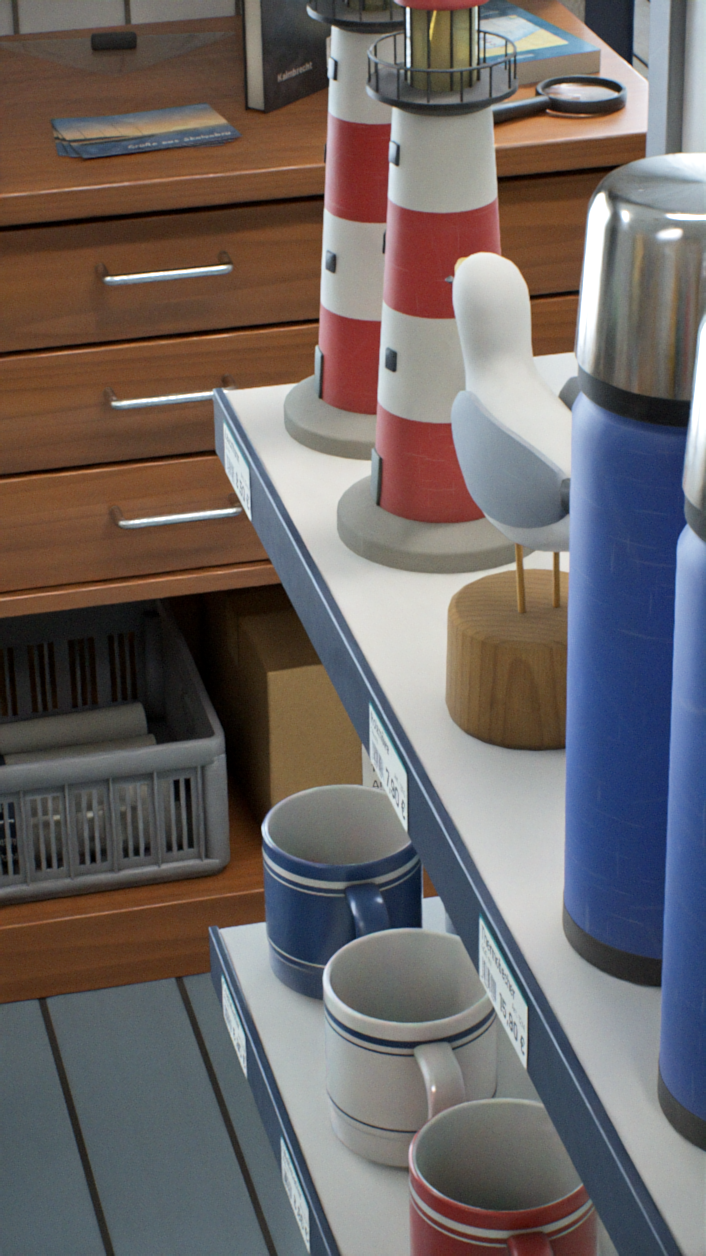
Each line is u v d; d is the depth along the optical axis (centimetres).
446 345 126.2
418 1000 146.6
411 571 129.0
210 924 302.0
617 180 92.0
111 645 332.6
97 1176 275.7
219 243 266.9
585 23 546.2
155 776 296.2
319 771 302.4
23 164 264.1
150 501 276.7
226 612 311.1
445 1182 133.6
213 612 318.6
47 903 300.0
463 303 114.8
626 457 92.6
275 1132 147.3
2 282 263.7
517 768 114.0
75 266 264.7
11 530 274.7
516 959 102.2
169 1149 279.0
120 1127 282.1
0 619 321.4
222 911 301.6
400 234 125.1
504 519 110.3
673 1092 93.5
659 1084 94.9
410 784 114.3
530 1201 134.9
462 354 126.4
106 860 304.7
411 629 124.3
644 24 598.4
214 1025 296.6
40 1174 276.2
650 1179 91.9
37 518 274.7
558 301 277.4
